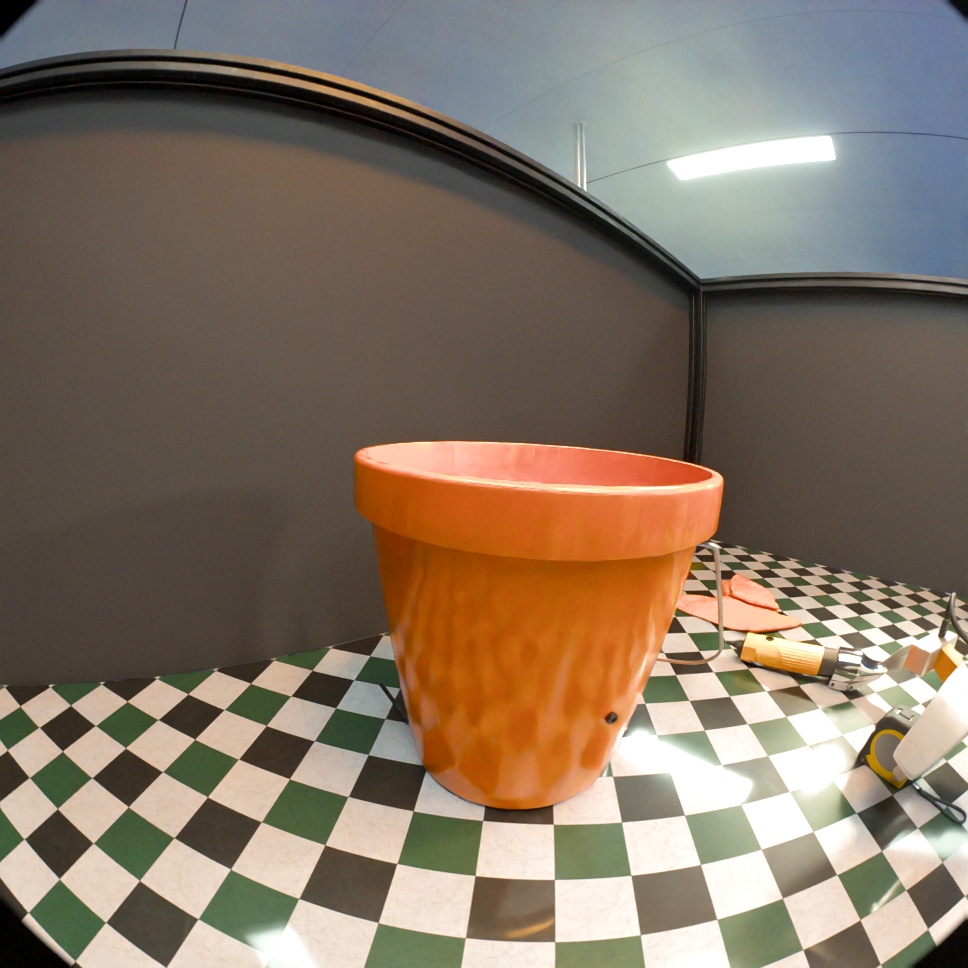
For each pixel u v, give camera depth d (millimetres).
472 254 528
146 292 280
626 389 817
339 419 447
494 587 192
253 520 395
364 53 1202
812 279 722
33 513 223
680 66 1150
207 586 363
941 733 111
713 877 152
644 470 360
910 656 193
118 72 138
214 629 369
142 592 312
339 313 426
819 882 107
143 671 308
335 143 368
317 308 408
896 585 598
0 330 169
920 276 489
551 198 592
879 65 505
